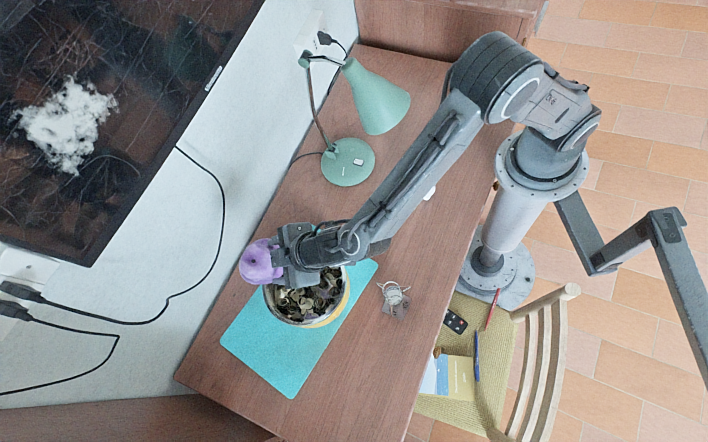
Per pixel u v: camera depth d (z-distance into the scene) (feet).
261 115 3.253
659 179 5.715
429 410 3.761
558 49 6.759
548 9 7.085
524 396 3.215
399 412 2.905
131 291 2.627
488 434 3.559
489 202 5.966
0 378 2.086
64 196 1.787
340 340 3.152
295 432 2.968
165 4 1.932
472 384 3.734
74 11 1.606
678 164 5.753
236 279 3.488
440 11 3.696
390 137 3.781
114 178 1.967
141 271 2.642
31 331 2.136
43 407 2.272
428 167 1.538
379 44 4.355
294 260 2.103
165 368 3.234
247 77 2.957
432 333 3.063
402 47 4.258
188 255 3.000
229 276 3.607
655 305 5.149
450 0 3.535
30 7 1.483
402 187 1.584
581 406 4.872
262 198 3.673
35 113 1.592
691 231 5.408
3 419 1.999
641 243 2.089
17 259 1.841
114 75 1.812
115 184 1.982
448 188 3.490
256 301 3.369
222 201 3.149
